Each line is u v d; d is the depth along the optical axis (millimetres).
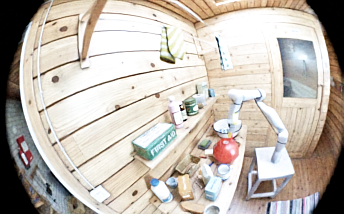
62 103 234
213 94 1084
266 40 646
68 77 245
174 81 757
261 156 722
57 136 209
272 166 557
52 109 196
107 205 315
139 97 530
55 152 185
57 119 215
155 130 515
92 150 329
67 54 219
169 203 495
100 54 348
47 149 154
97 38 313
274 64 711
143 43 524
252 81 964
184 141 868
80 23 210
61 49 188
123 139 456
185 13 795
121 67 437
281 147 502
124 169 442
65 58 216
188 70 915
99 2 82
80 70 284
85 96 315
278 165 524
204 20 957
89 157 313
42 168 482
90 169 305
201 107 835
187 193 457
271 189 637
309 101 485
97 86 357
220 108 1368
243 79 1026
